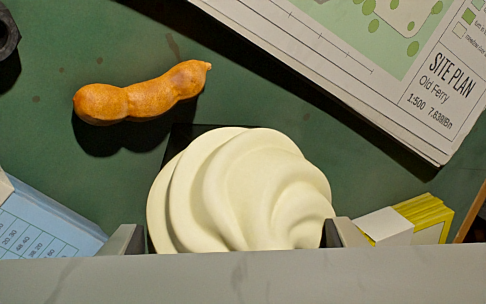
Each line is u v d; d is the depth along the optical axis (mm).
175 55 436
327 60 498
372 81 538
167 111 428
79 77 406
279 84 500
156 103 417
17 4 364
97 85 402
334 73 508
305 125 537
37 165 418
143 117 418
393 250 86
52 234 415
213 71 460
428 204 665
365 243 156
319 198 177
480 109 638
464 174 710
